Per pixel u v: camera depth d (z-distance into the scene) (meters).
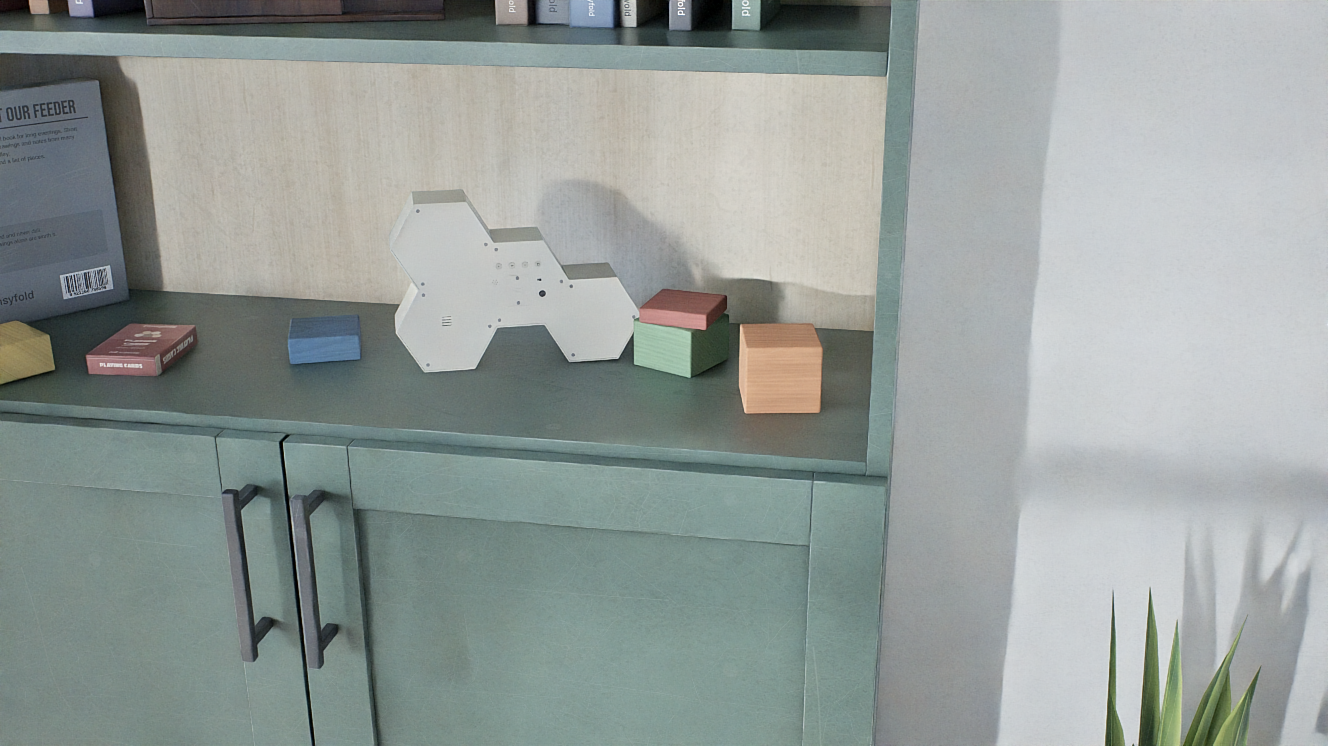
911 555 1.510
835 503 1.090
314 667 1.180
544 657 1.197
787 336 1.194
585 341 1.303
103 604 1.260
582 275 1.291
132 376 1.272
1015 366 1.416
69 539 1.241
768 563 1.128
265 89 1.417
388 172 1.425
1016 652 1.528
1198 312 1.365
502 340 1.366
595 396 1.226
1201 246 1.342
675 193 1.380
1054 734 1.556
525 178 1.401
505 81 1.370
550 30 1.109
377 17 1.163
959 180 1.361
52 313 1.430
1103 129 1.321
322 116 1.416
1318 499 1.409
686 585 1.148
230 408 1.199
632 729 1.207
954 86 1.331
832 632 1.131
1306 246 1.325
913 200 1.375
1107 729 1.200
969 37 1.313
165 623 1.255
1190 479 1.425
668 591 1.153
